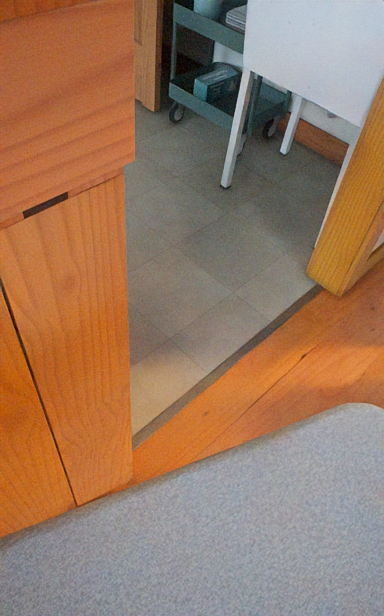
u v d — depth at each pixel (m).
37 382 0.543
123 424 0.819
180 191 1.996
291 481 0.370
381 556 0.341
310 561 0.335
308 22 1.366
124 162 0.402
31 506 0.748
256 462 0.377
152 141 2.212
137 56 2.236
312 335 1.577
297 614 0.314
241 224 1.899
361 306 1.679
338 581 0.329
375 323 1.636
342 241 1.549
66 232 0.427
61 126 0.334
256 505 0.356
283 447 0.387
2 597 0.305
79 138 0.352
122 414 0.788
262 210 1.967
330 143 2.202
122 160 0.399
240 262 1.762
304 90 1.500
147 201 1.935
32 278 0.432
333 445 0.392
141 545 0.331
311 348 1.543
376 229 1.452
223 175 1.992
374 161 1.323
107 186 0.429
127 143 0.391
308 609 0.316
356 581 0.330
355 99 1.393
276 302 1.654
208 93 2.151
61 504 0.839
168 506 0.350
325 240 1.598
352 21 1.276
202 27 1.880
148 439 1.297
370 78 1.327
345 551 0.341
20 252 0.402
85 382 0.626
